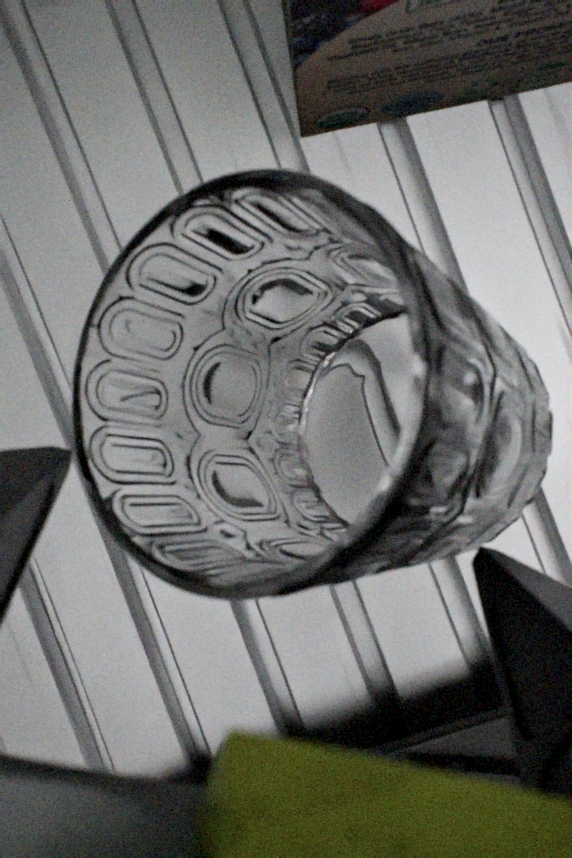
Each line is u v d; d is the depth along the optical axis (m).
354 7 0.179
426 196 0.264
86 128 0.268
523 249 0.257
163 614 0.278
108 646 0.281
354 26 0.188
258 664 0.279
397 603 0.269
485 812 0.053
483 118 0.256
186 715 0.292
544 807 0.055
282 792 0.050
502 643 0.131
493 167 0.256
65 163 0.275
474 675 0.280
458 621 0.280
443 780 0.055
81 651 0.282
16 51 0.270
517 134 0.263
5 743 0.287
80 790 0.057
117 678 0.281
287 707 0.288
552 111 0.253
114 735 0.283
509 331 0.259
